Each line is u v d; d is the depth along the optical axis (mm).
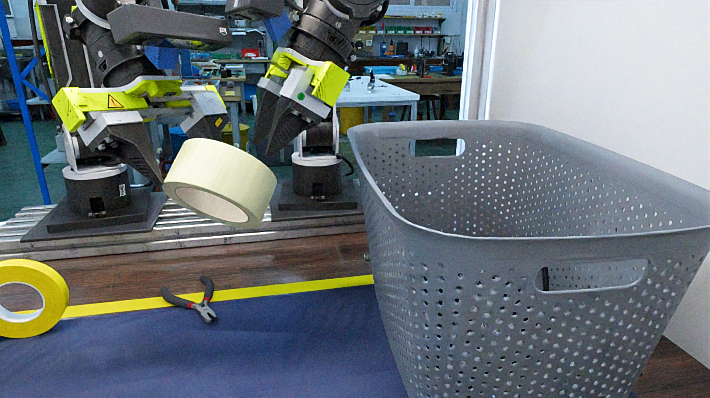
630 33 578
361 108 5371
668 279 340
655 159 555
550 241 299
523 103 819
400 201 671
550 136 604
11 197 3393
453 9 7448
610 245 309
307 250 771
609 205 490
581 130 678
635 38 571
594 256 311
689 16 499
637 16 566
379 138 645
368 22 499
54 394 464
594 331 351
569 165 563
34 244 717
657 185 428
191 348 532
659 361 519
